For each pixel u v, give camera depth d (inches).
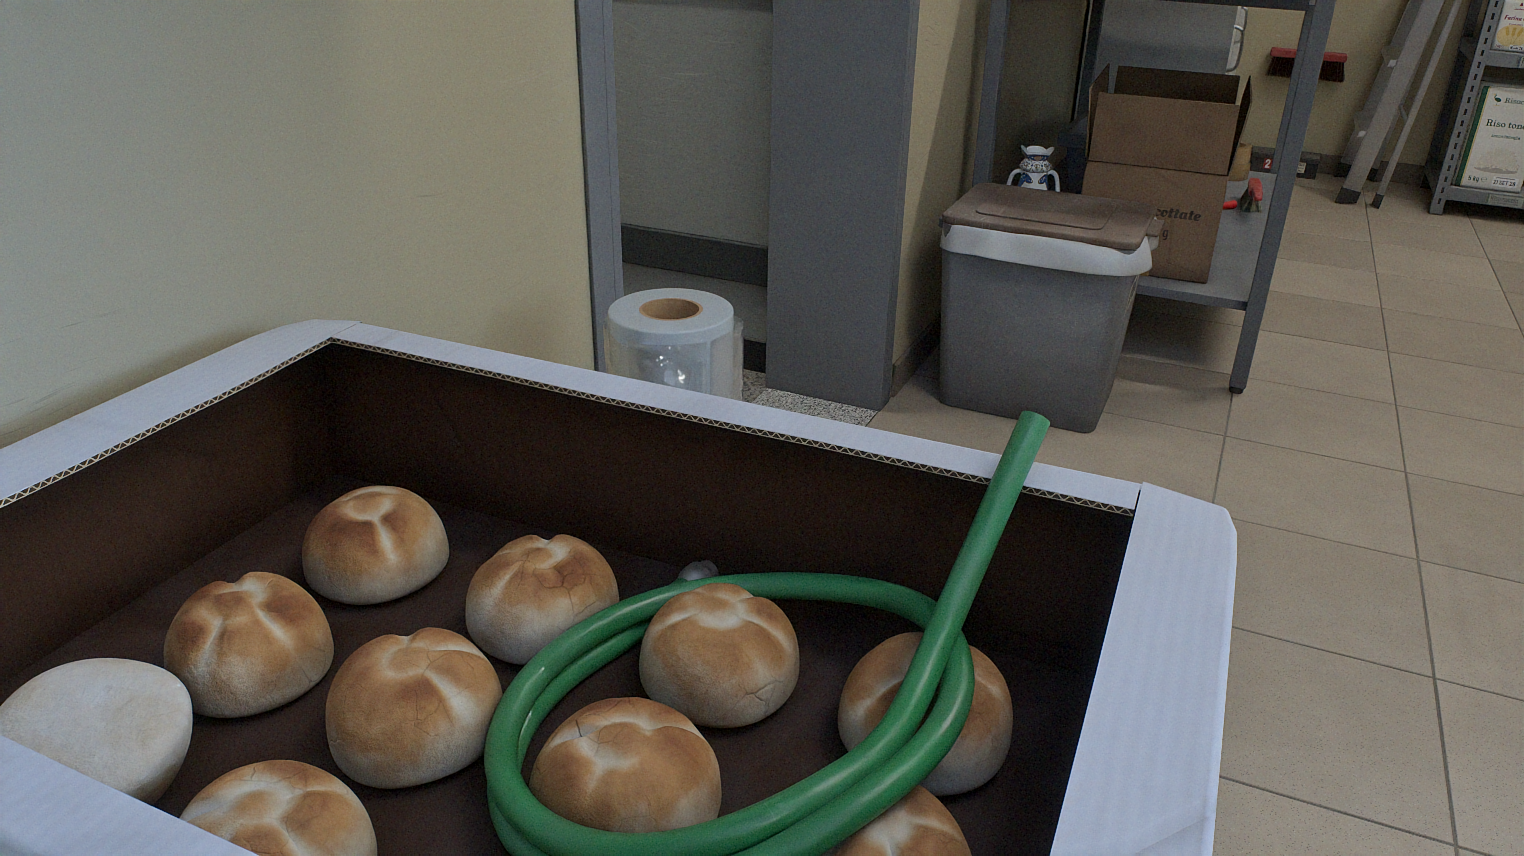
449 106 34.93
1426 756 54.05
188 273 27.40
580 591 23.64
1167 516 20.45
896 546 24.52
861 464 23.95
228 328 28.90
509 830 18.67
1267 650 61.54
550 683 22.41
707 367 36.44
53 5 22.87
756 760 21.41
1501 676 59.69
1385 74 155.62
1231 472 80.21
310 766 18.57
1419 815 50.54
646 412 25.71
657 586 26.57
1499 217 146.03
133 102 25.04
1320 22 78.61
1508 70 150.47
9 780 13.91
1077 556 22.76
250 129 28.19
